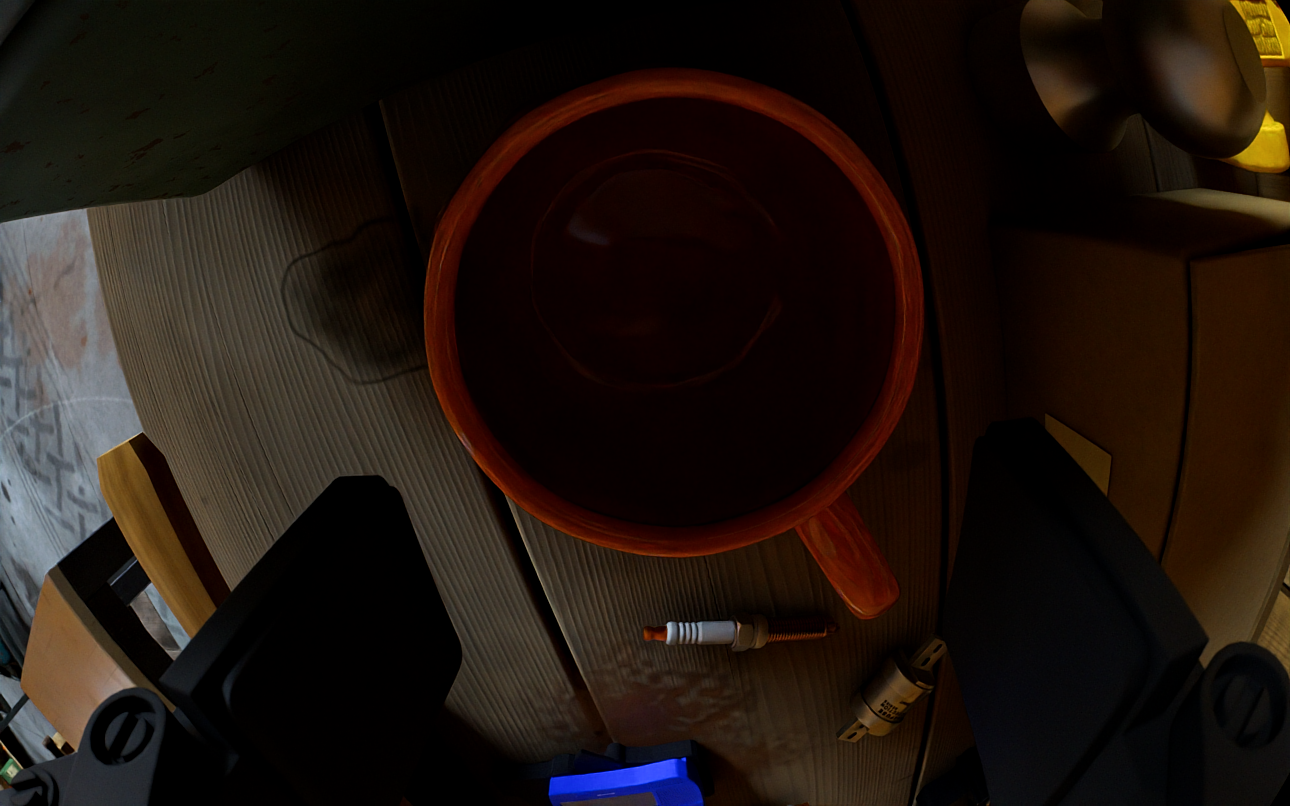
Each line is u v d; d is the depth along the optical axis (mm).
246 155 139
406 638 64
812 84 162
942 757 258
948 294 181
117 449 133
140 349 193
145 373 197
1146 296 95
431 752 235
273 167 173
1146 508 107
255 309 188
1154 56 64
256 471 208
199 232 179
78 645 265
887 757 254
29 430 1176
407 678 62
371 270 184
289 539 54
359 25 90
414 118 169
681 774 221
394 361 193
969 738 254
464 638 227
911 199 175
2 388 1136
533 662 230
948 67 156
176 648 1387
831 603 219
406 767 57
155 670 296
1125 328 108
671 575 215
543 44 161
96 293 1044
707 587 216
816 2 152
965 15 148
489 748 250
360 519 59
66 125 57
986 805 214
